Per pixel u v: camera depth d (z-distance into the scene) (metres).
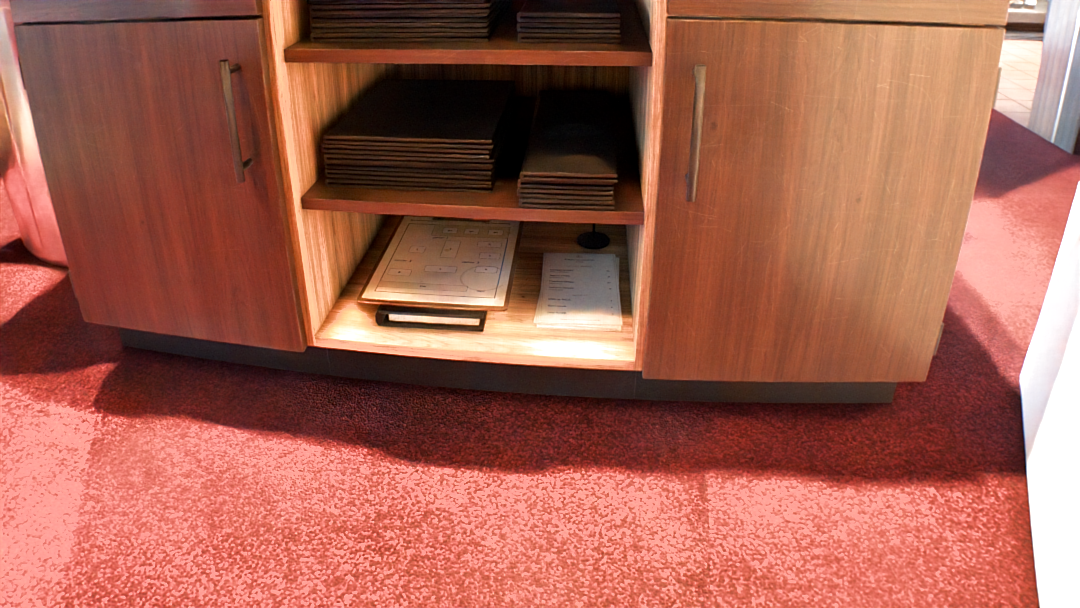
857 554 0.717
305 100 0.962
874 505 0.780
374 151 0.960
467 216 0.919
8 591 0.686
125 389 1.036
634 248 1.043
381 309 1.017
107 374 1.070
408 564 0.746
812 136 0.776
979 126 0.739
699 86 0.741
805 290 0.836
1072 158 1.799
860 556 0.714
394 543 0.775
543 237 1.279
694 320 0.872
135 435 0.938
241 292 0.969
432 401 1.026
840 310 0.837
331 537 0.782
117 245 0.981
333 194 0.958
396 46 0.878
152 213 0.951
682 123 0.795
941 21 0.712
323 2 0.905
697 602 0.680
